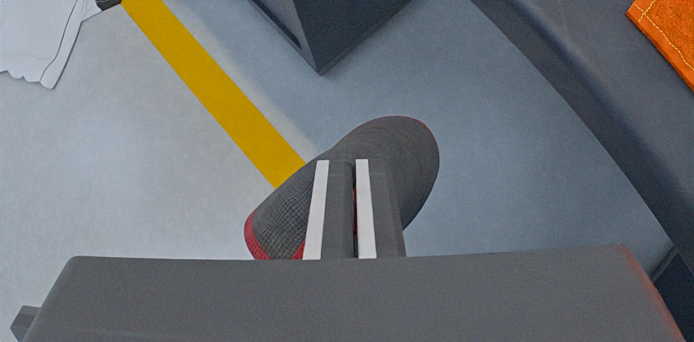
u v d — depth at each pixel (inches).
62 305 2.47
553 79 11.08
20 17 53.58
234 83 50.88
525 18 10.19
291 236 5.72
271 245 5.84
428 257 2.78
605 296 2.38
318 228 3.92
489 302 2.44
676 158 9.44
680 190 9.43
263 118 50.37
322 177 4.81
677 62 9.46
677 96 9.56
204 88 51.04
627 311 2.26
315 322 2.40
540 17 9.96
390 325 2.36
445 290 2.54
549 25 9.92
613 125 10.04
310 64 47.61
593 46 9.78
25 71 52.23
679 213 9.68
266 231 5.93
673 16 9.55
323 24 38.89
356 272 2.70
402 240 3.83
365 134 8.75
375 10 44.87
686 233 9.86
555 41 9.97
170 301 2.53
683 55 9.46
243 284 2.65
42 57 52.45
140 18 52.32
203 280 2.68
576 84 10.29
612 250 2.70
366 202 4.30
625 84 9.66
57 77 52.03
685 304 36.03
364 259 2.80
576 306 2.35
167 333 2.33
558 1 9.91
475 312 2.39
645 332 2.11
